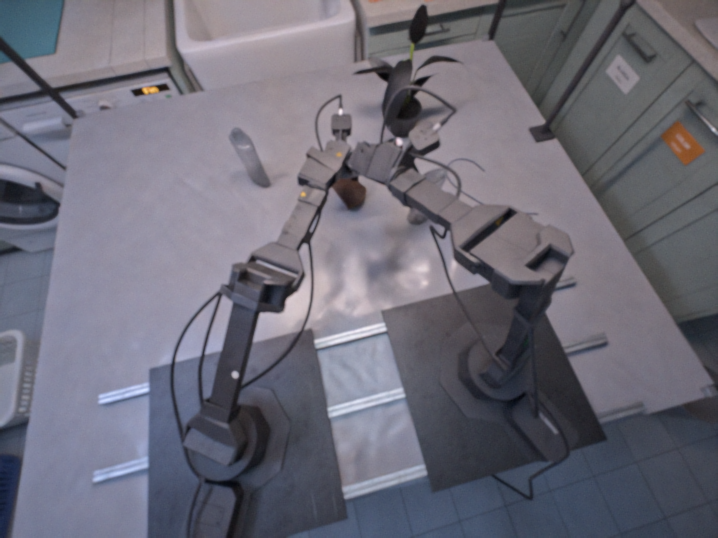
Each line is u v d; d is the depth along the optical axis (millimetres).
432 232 620
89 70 1031
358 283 828
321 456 654
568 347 738
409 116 942
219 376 520
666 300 1370
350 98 1090
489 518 1290
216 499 584
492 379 566
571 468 1352
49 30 1103
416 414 681
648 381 722
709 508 1289
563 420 623
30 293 1710
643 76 1239
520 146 994
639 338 759
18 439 1436
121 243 887
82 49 1067
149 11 1143
